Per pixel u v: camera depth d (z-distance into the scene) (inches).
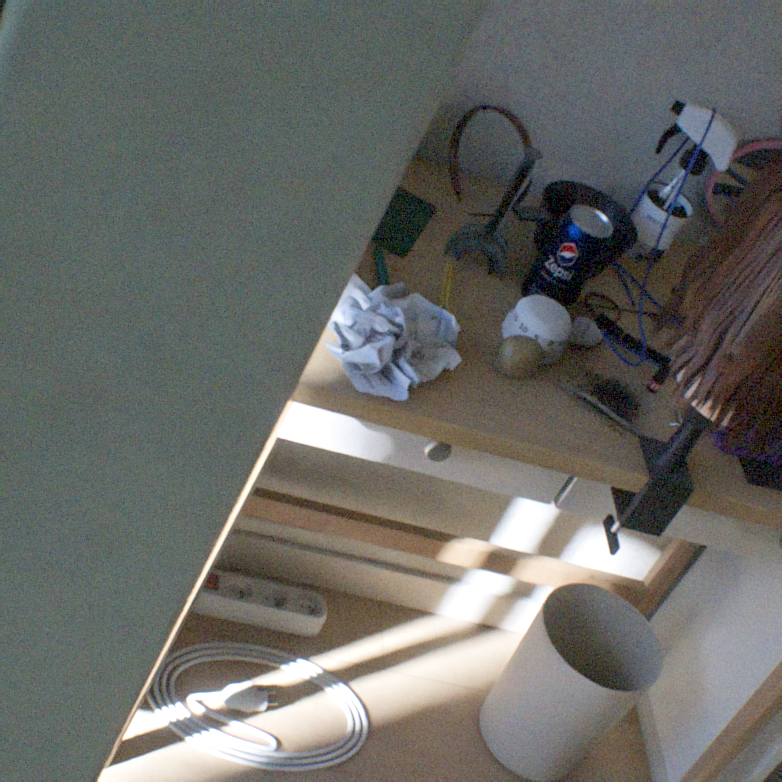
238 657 90.27
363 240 14.46
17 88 13.15
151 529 16.68
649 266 75.03
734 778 88.35
